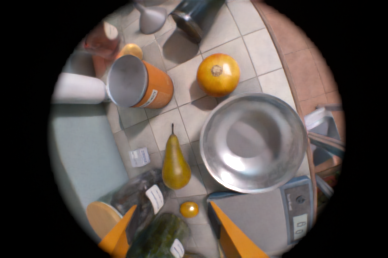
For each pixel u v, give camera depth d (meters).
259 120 0.282
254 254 0.058
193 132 0.335
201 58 0.301
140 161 0.355
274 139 0.275
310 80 0.917
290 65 0.946
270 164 0.276
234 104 0.266
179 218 0.379
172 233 0.325
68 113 0.300
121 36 0.337
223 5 0.265
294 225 0.265
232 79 0.239
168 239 0.308
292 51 0.921
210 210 0.112
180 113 0.338
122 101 0.245
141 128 0.380
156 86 0.255
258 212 0.279
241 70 0.281
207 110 0.316
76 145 0.303
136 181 0.307
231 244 0.070
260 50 0.262
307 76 0.920
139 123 0.379
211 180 0.341
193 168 0.351
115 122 0.407
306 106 0.958
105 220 0.207
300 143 0.213
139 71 0.225
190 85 0.319
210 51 0.293
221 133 0.305
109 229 0.210
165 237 0.307
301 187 0.251
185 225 0.368
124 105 0.245
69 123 0.298
